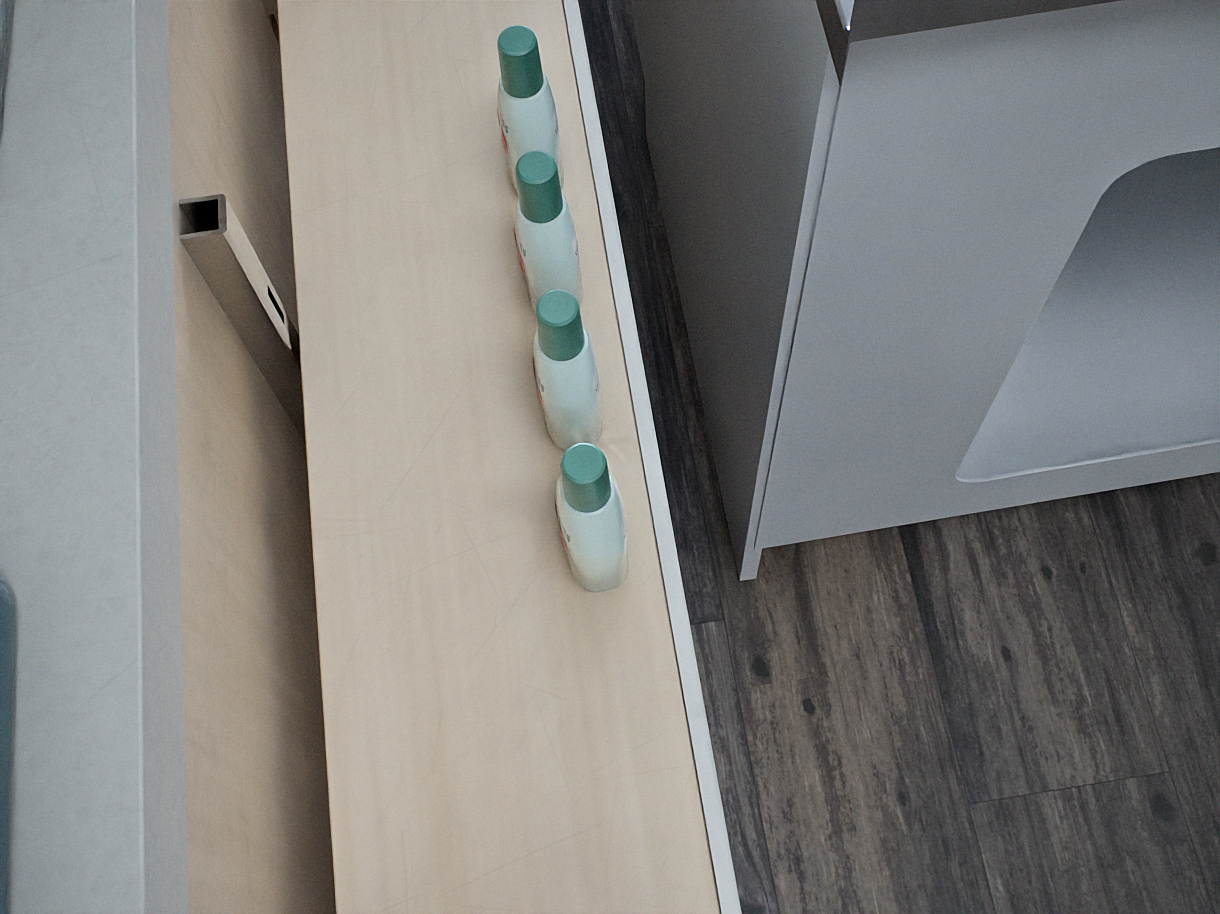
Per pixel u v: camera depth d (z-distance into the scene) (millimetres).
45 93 396
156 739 329
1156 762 1209
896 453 1036
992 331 866
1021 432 1214
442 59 627
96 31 404
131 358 360
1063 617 1264
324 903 545
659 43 1217
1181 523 1297
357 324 573
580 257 583
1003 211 731
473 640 516
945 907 1166
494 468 545
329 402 559
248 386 550
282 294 648
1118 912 1160
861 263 757
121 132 389
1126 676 1240
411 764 498
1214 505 1303
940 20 541
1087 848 1181
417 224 592
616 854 483
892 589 1280
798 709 1238
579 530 475
